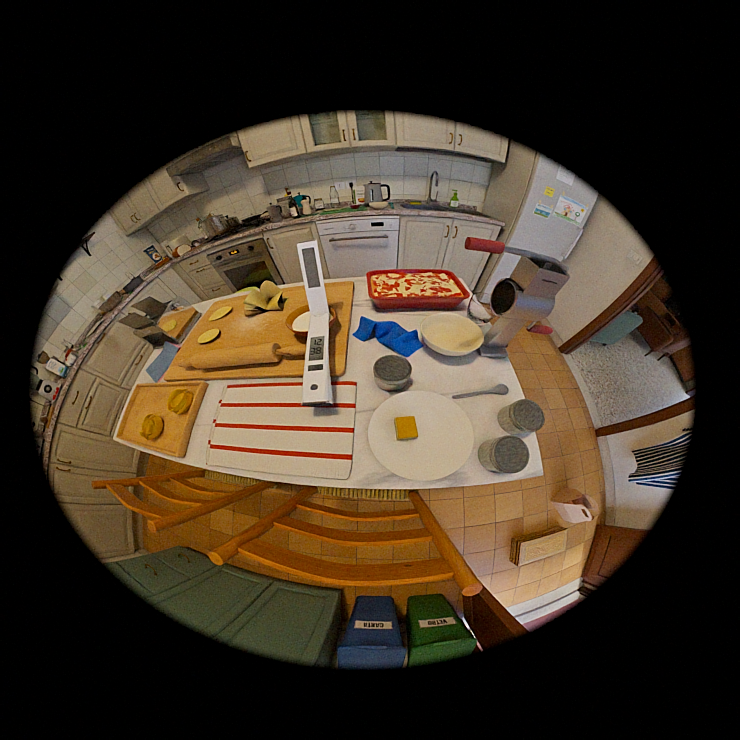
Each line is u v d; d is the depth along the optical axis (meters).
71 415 0.449
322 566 0.191
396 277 0.519
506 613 0.220
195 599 0.277
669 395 0.809
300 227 0.993
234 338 0.482
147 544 0.670
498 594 0.498
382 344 0.444
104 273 0.658
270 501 0.910
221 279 1.375
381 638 0.269
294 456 0.324
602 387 1.048
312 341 0.374
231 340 0.480
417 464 0.298
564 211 0.487
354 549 0.762
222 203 0.916
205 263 1.161
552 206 0.497
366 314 0.504
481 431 0.324
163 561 0.438
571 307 1.041
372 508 0.870
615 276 0.539
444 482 0.288
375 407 0.367
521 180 0.449
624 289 0.512
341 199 1.070
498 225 0.849
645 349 1.192
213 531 0.803
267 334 0.474
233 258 1.146
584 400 1.022
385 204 0.847
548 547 0.547
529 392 1.109
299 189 0.940
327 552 0.757
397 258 1.272
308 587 0.623
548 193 0.417
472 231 0.949
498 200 0.763
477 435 0.322
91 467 0.520
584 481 0.752
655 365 1.050
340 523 0.839
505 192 0.648
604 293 0.689
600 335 1.092
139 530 0.701
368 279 0.505
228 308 0.547
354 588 0.636
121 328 0.799
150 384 0.429
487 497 0.833
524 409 0.286
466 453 0.292
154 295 1.013
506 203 0.711
